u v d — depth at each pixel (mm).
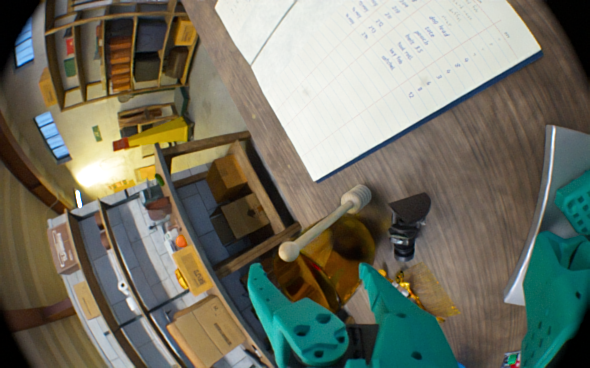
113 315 1085
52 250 762
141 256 1469
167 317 1296
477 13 56
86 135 2171
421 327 59
